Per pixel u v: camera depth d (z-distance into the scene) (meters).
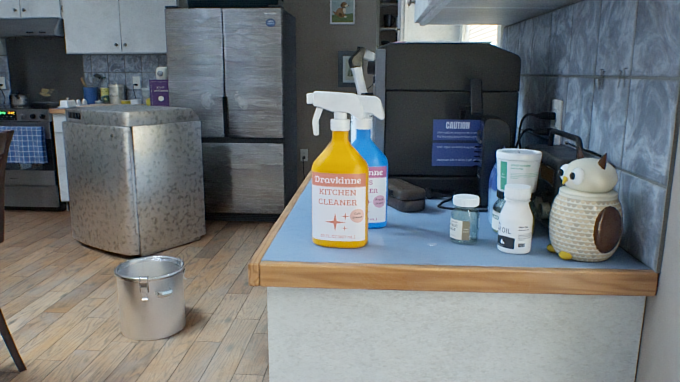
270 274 0.907
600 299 0.913
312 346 0.962
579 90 1.211
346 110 0.951
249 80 4.329
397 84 1.357
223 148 4.457
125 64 5.212
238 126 4.411
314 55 5.101
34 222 4.587
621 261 0.923
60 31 4.835
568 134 1.094
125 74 5.234
